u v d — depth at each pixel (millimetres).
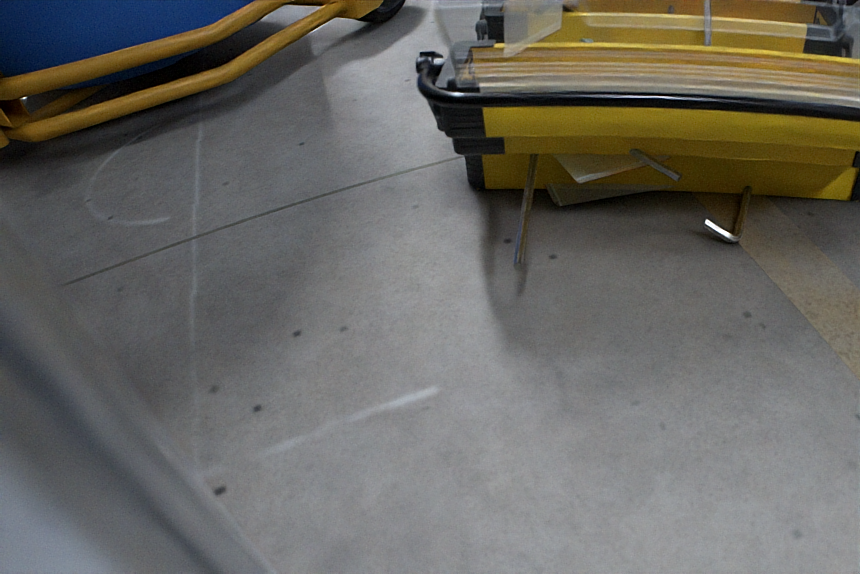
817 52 763
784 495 506
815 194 732
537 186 731
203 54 1020
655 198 726
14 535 69
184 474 118
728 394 562
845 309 627
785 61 572
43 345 77
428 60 524
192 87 800
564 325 607
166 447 113
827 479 514
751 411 552
